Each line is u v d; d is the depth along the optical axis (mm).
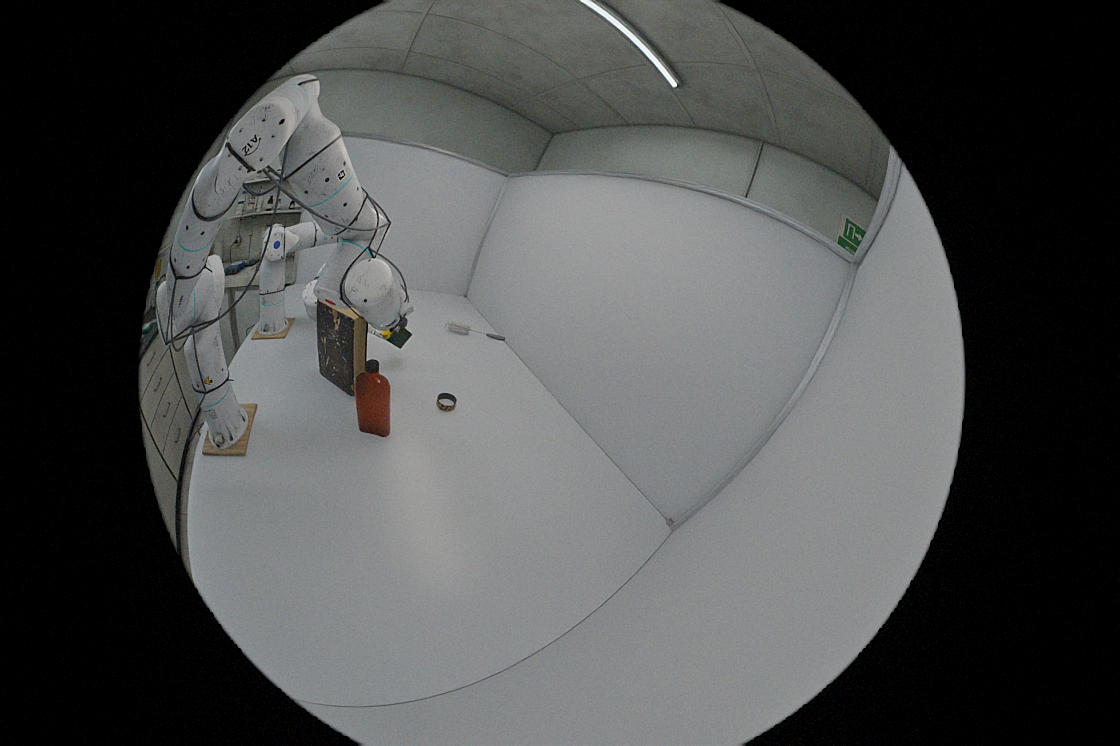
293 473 323
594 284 898
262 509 208
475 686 160
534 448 766
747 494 321
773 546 127
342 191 219
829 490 101
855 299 217
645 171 1235
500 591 365
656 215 681
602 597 412
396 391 705
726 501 413
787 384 442
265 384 413
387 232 415
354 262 341
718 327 582
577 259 953
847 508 64
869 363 116
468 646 241
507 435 766
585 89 905
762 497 247
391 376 748
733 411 557
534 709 78
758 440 494
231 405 228
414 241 1300
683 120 861
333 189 200
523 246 1223
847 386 162
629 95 831
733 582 135
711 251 568
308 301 497
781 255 414
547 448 789
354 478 417
